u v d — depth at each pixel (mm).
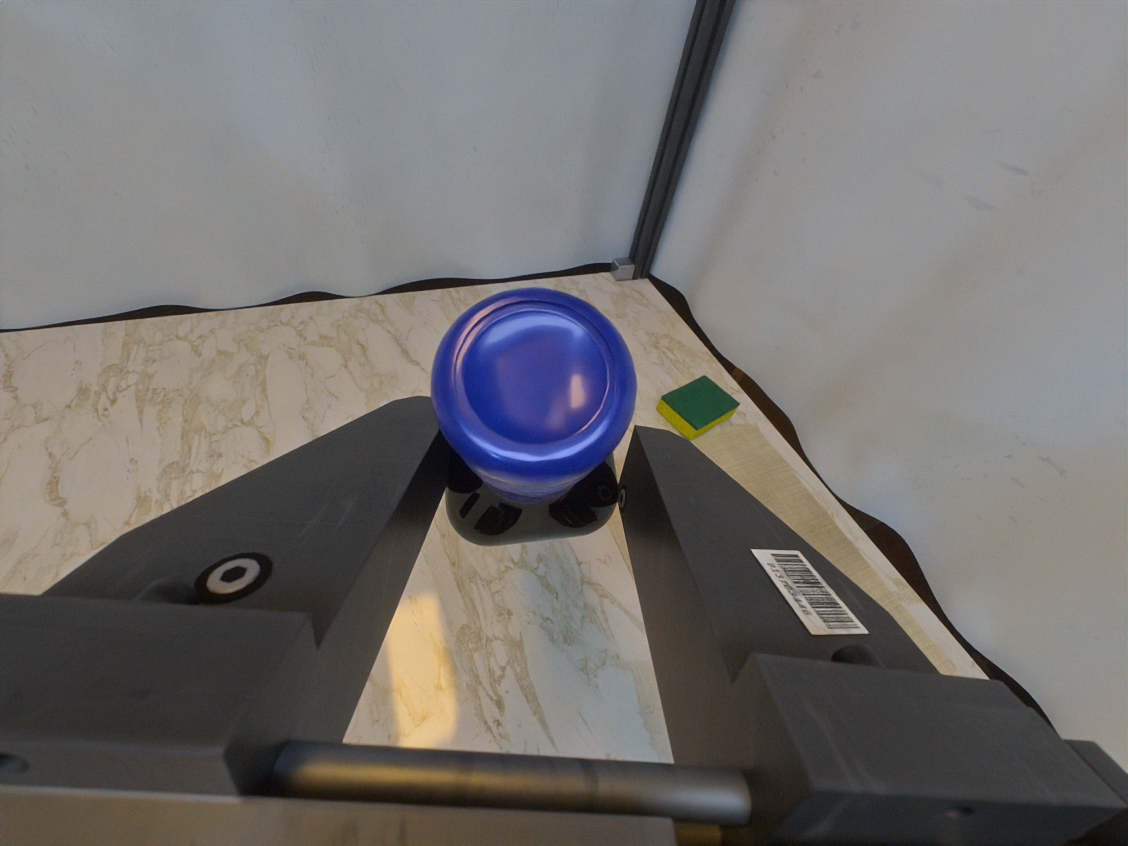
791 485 429
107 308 462
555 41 428
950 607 358
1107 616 269
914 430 350
